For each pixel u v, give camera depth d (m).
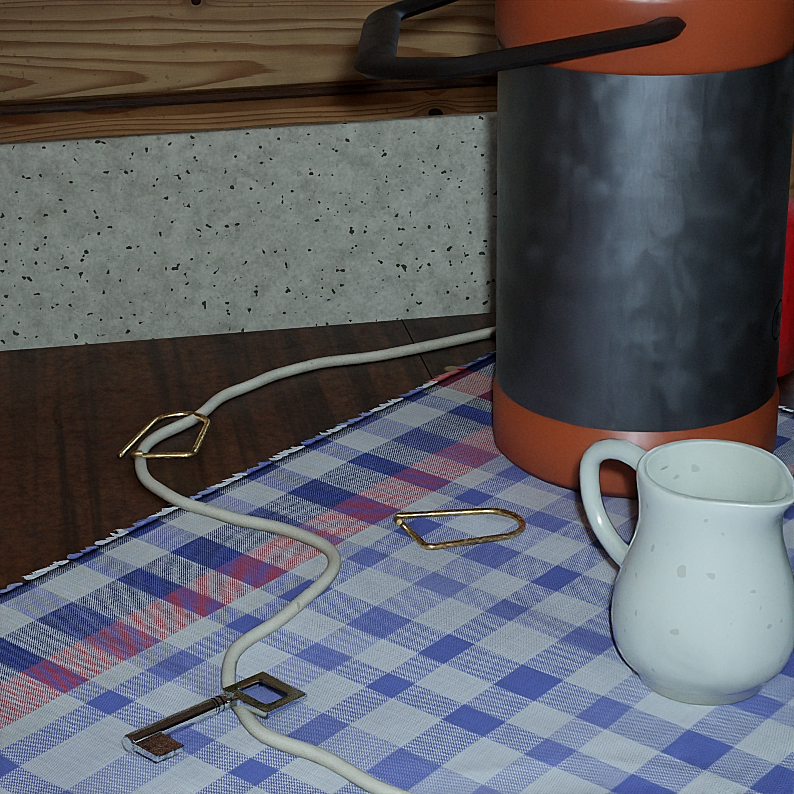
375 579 0.832
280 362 1.057
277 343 1.083
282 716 0.735
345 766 0.695
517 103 0.862
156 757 0.692
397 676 0.760
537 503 0.896
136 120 1.557
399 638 0.787
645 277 0.855
